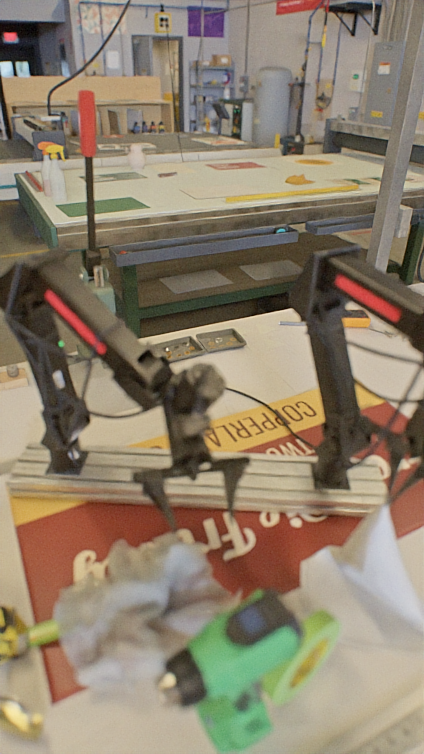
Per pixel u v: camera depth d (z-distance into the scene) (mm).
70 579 792
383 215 1699
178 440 682
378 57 6213
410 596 695
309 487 916
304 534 875
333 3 6215
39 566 812
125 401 1205
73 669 671
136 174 3523
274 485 919
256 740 599
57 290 703
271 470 954
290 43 7938
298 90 7691
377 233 1744
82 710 628
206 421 618
